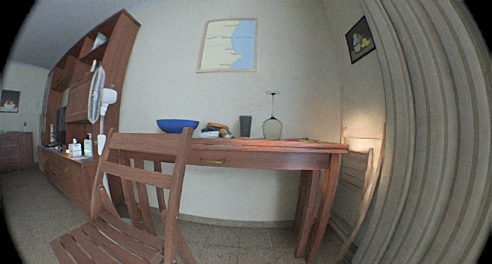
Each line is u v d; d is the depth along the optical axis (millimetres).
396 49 324
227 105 1074
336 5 792
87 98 685
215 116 1080
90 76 672
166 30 1028
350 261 593
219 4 1008
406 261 207
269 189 1111
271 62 1050
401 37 288
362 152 725
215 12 1016
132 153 650
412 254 198
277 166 646
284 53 1043
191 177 1111
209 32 1027
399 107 395
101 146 650
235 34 1029
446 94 149
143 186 733
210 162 601
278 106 1072
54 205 447
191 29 1030
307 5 997
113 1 636
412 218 276
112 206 398
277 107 1072
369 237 497
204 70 1037
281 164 645
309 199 708
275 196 1114
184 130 407
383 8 306
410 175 358
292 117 1076
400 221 353
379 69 573
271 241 936
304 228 719
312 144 599
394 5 217
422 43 179
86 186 630
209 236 957
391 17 288
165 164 1107
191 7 1009
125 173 372
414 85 308
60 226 329
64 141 884
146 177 366
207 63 1049
